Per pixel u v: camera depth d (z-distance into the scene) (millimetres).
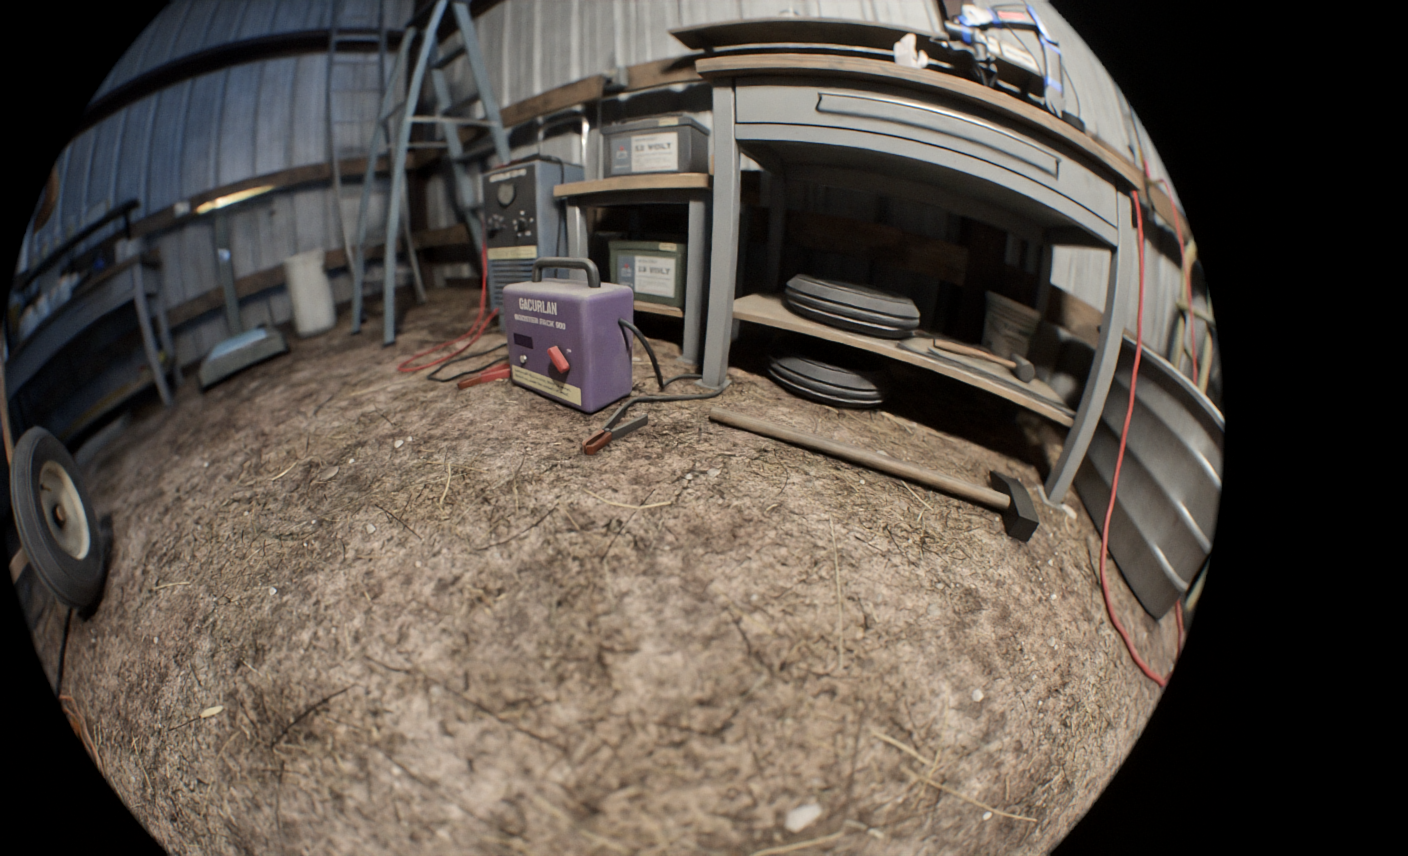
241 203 1293
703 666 344
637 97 1373
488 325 1586
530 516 560
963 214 683
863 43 573
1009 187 323
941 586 372
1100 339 281
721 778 232
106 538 301
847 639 345
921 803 139
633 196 1007
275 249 1810
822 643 348
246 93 965
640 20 1105
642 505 580
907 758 193
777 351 971
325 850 107
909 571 413
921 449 688
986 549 408
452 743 259
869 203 1053
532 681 332
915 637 321
